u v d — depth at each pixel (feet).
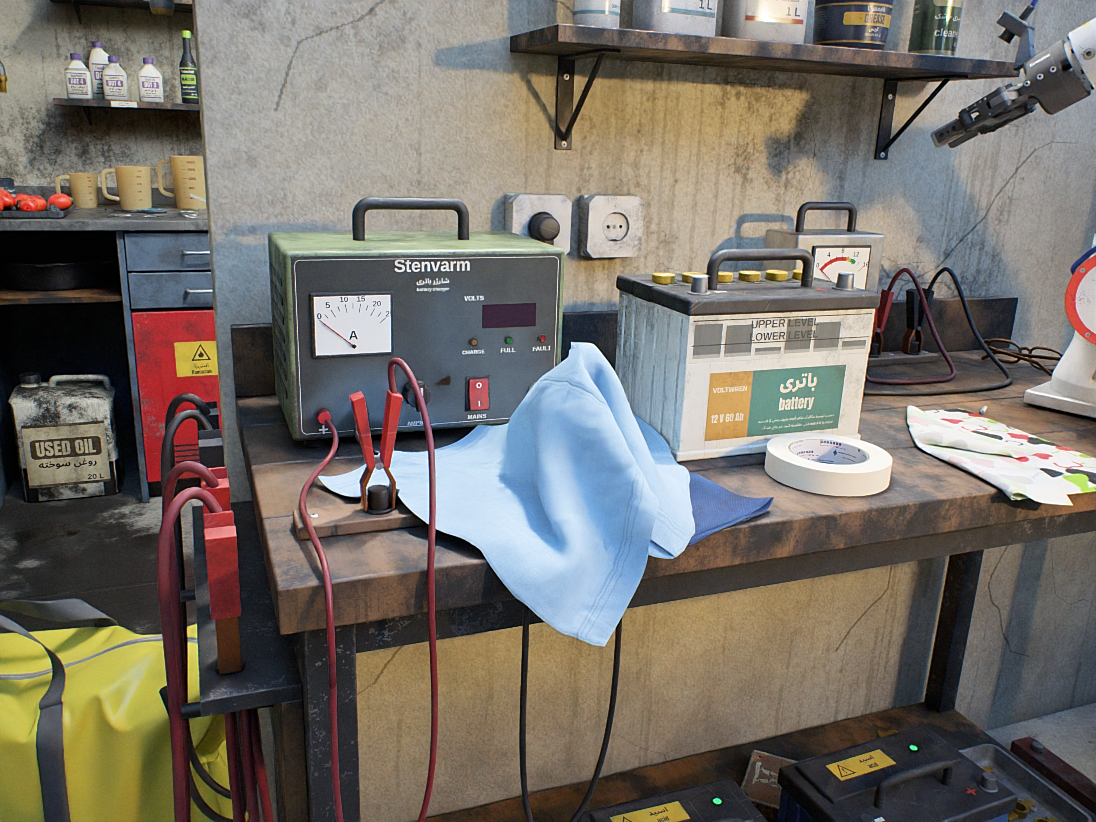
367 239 3.359
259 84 3.593
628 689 5.119
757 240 4.612
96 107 10.204
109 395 9.748
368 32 3.684
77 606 5.223
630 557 2.494
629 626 4.999
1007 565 5.984
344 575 2.300
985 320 5.150
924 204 4.926
